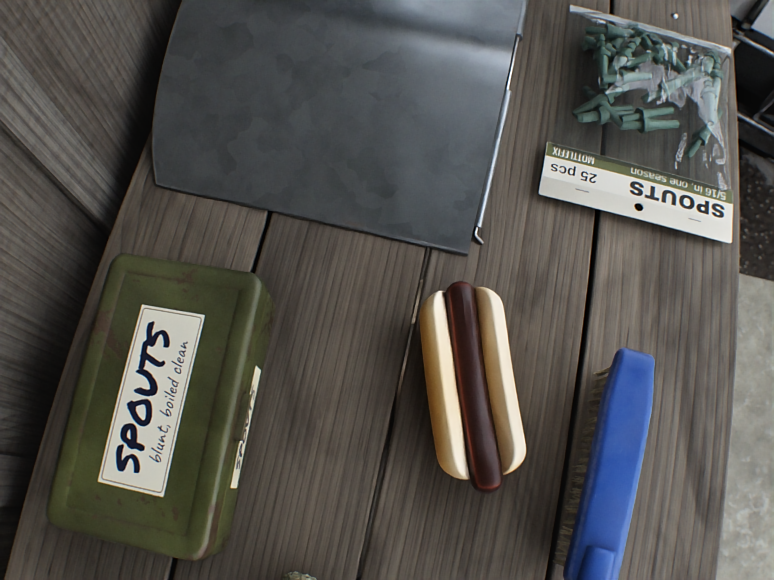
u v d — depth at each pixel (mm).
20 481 467
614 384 410
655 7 589
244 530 436
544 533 436
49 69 418
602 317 486
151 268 435
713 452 452
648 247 505
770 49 1155
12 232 419
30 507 438
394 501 443
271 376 472
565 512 440
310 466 451
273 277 496
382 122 508
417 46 507
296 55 513
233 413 406
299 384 470
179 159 519
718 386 468
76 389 408
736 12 1164
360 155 508
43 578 421
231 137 517
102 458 394
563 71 560
